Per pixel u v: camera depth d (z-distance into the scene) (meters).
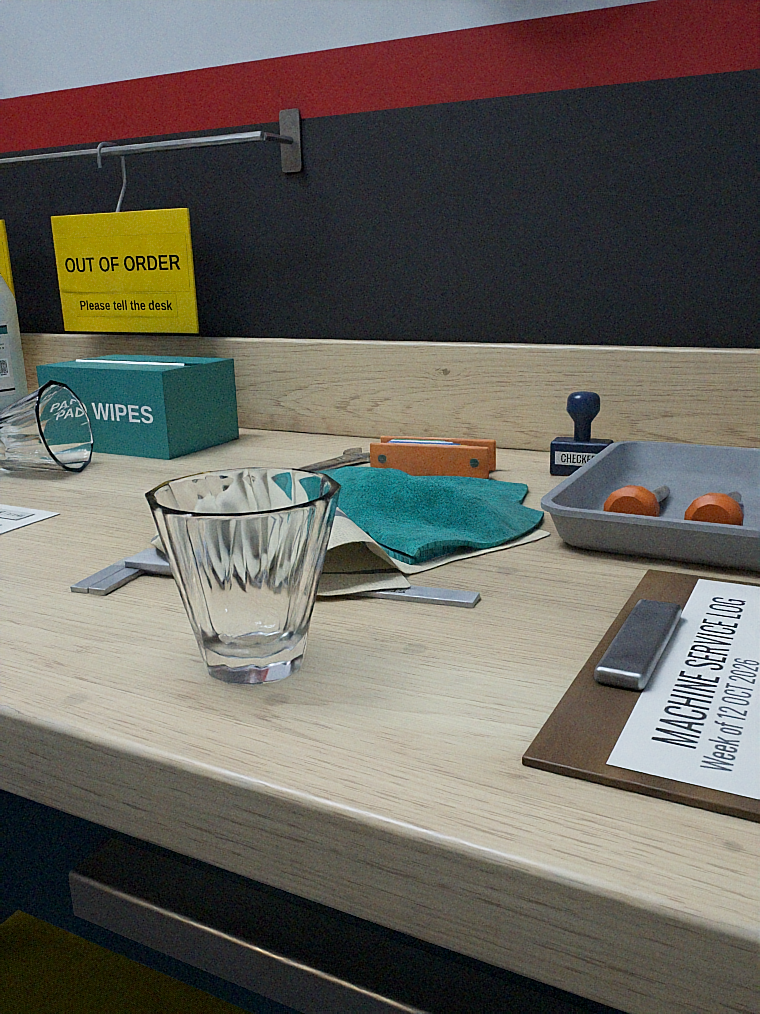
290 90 0.902
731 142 0.731
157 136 0.991
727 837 0.287
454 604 0.481
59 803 0.382
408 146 0.860
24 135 1.080
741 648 0.412
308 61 0.885
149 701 0.386
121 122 1.009
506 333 0.862
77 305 1.040
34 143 1.076
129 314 1.007
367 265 0.912
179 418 0.864
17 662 0.427
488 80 0.809
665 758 0.324
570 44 0.769
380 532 0.569
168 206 1.008
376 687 0.393
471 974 0.367
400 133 0.860
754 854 0.278
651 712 0.357
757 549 0.508
